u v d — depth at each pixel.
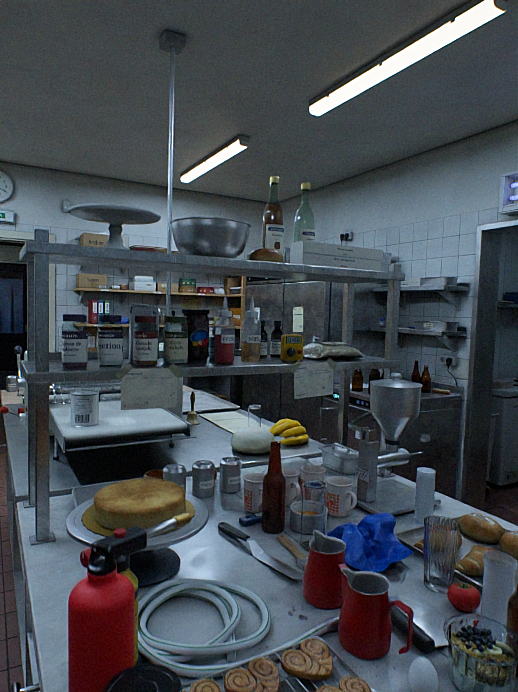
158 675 0.548
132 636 0.616
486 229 3.345
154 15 2.137
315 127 3.386
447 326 3.433
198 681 0.695
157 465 1.754
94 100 3.044
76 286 4.734
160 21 2.181
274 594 0.977
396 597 0.966
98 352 1.290
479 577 1.060
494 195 3.308
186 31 2.255
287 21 2.154
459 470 3.575
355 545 1.092
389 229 4.172
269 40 2.310
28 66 2.630
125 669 0.554
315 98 2.902
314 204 5.129
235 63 2.536
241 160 4.185
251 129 3.459
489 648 0.739
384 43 2.306
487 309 3.473
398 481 1.596
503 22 2.112
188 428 1.824
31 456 1.360
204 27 2.218
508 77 2.596
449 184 3.630
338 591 0.930
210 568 1.068
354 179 4.567
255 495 1.349
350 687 0.692
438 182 3.718
